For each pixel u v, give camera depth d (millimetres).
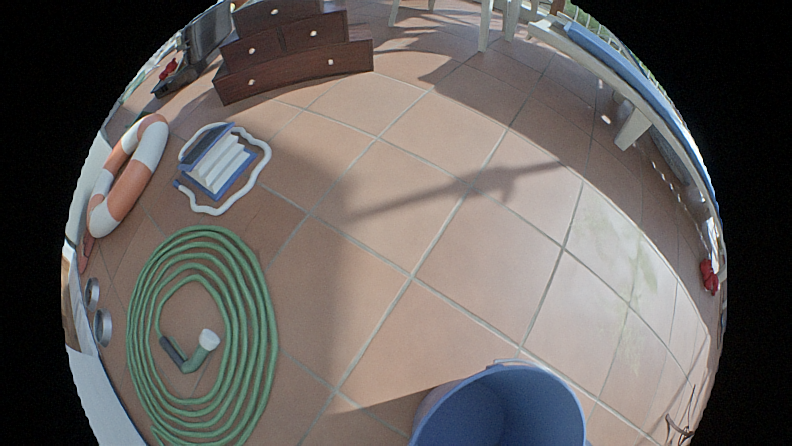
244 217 678
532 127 786
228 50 552
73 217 504
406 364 596
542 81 884
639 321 624
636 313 629
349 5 1106
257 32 529
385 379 587
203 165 599
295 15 512
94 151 470
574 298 638
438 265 652
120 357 561
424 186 705
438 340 610
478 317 623
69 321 436
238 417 552
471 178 716
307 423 558
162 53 1187
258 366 570
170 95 897
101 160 608
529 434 453
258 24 494
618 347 604
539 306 632
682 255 695
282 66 723
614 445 531
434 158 730
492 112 794
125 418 479
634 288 650
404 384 585
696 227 752
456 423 561
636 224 710
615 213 713
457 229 676
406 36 937
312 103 790
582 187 730
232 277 625
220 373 562
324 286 635
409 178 710
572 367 594
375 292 633
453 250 662
